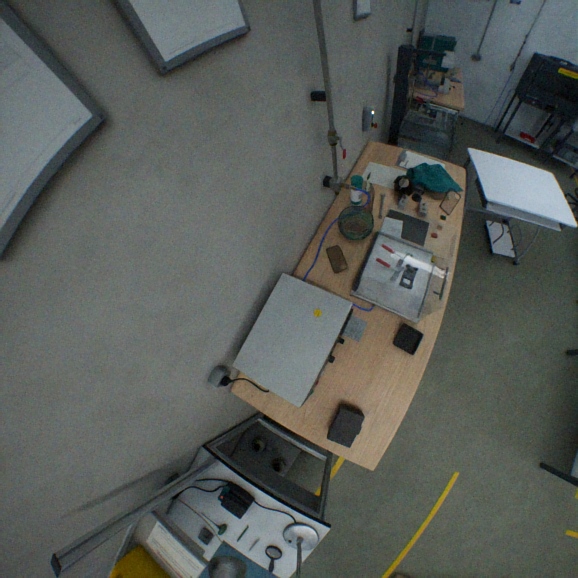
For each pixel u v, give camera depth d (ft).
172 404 1.708
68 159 0.474
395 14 2.240
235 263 1.908
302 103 1.640
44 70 0.241
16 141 0.276
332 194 3.495
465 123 7.985
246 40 0.810
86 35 0.279
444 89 4.645
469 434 3.868
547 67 3.006
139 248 0.986
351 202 3.408
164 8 0.385
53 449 0.613
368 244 3.234
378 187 3.613
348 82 2.157
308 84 1.549
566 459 2.544
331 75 1.762
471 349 4.689
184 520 2.065
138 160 0.762
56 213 0.516
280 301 2.482
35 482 0.482
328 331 2.250
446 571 2.299
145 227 0.972
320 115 2.013
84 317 0.777
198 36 0.577
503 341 4.484
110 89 0.467
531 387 3.748
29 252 0.457
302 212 2.741
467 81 6.314
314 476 4.352
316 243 3.422
